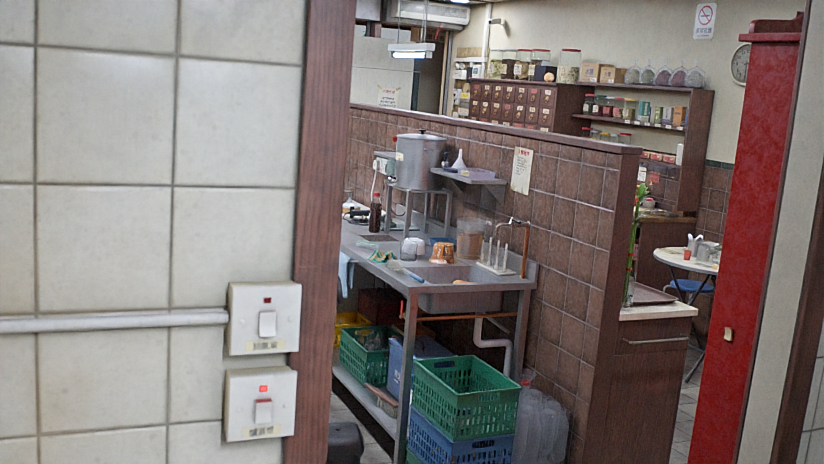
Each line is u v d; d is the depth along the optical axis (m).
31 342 0.912
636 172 2.993
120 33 0.886
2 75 0.845
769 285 1.503
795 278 1.449
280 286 0.987
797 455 1.508
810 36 1.415
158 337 0.972
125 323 0.930
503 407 3.005
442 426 3.012
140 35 0.895
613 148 2.985
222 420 1.030
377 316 4.479
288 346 1.005
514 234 3.642
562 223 3.304
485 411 3.234
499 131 3.736
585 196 3.162
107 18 0.878
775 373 1.489
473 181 3.623
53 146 0.881
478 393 2.933
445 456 2.989
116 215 0.924
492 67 8.057
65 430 0.948
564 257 3.292
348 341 4.080
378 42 5.979
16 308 0.898
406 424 3.352
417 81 6.173
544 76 7.150
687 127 5.689
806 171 1.426
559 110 6.889
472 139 3.998
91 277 0.926
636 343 3.112
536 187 3.479
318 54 0.971
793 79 1.787
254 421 1.006
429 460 3.110
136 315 0.939
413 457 3.245
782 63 1.814
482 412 2.967
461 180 3.703
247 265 1.000
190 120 0.937
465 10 8.928
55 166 0.886
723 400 1.980
